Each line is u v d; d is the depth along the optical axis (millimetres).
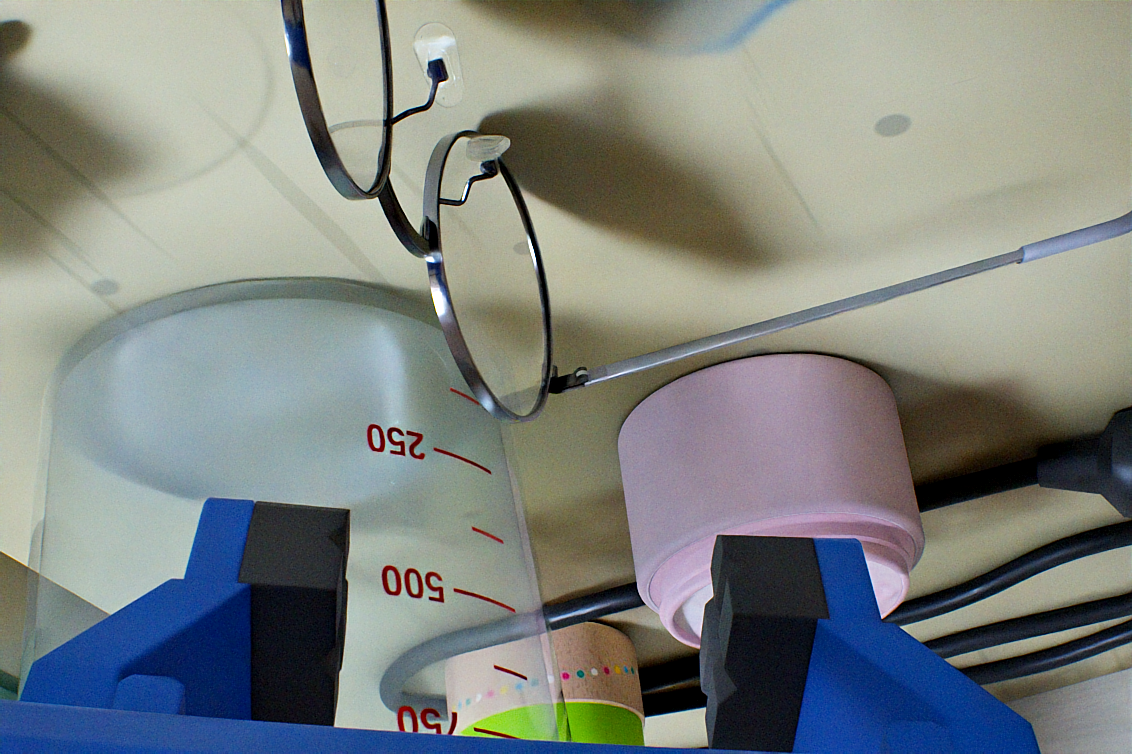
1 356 402
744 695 190
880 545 425
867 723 181
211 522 191
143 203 362
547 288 372
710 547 425
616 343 425
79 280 381
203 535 189
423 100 345
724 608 191
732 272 405
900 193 386
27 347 400
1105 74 358
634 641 576
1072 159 382
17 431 430
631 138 361
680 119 358
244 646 185
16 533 473
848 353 440
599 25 332
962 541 540
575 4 327
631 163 368
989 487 495
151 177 355
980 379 458
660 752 153
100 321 395
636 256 396
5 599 531
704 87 350
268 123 345
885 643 182
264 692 189
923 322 432
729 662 188
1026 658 623
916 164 378
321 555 188
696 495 425
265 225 373
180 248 376
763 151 369
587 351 427
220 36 323
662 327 421
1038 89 360
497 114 351
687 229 390
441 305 324
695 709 633
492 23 329
